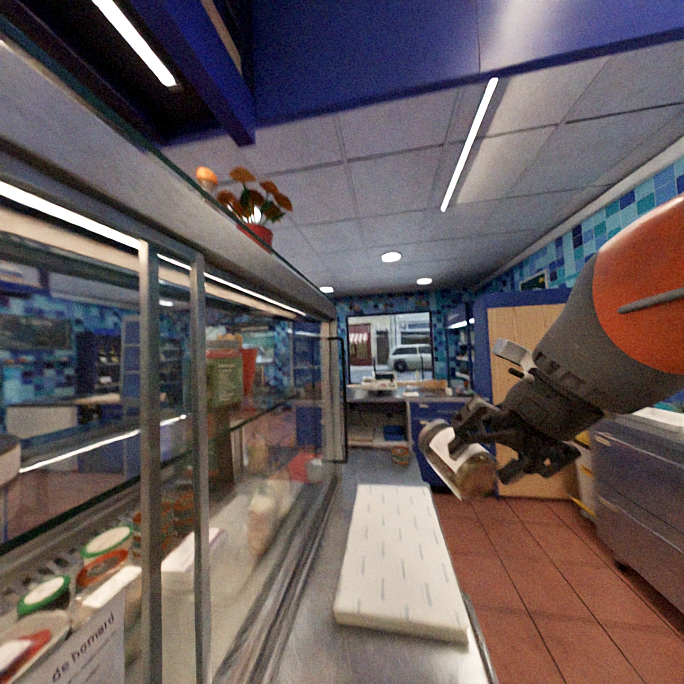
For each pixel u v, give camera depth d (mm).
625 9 368
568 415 223
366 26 437
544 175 1543
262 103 468
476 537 1521
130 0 270
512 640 987
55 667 208
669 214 166
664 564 1002
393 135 1207
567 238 2135
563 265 2198
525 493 1848
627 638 977
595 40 373
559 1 384
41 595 428
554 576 1248
